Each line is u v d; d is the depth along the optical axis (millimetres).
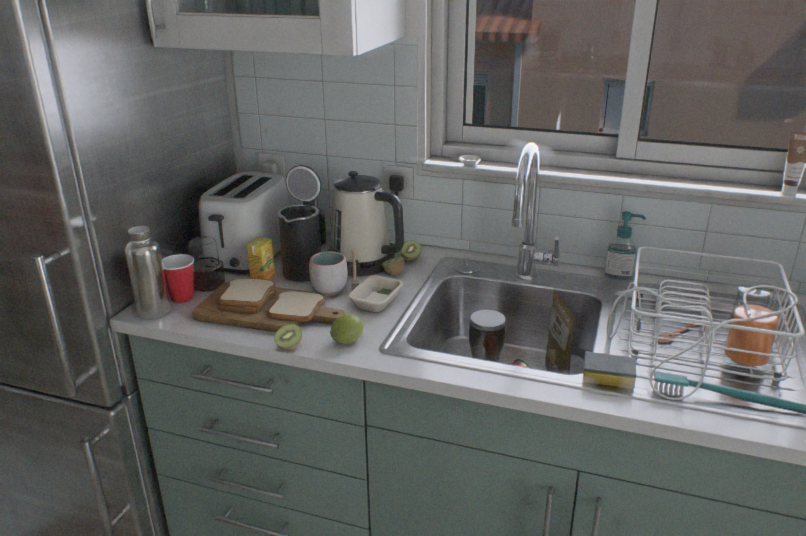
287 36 1460
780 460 1176
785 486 1237
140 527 1796
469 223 1861
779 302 1465
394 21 1623
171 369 1631
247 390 1578
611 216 1727
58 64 1348
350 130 1862
